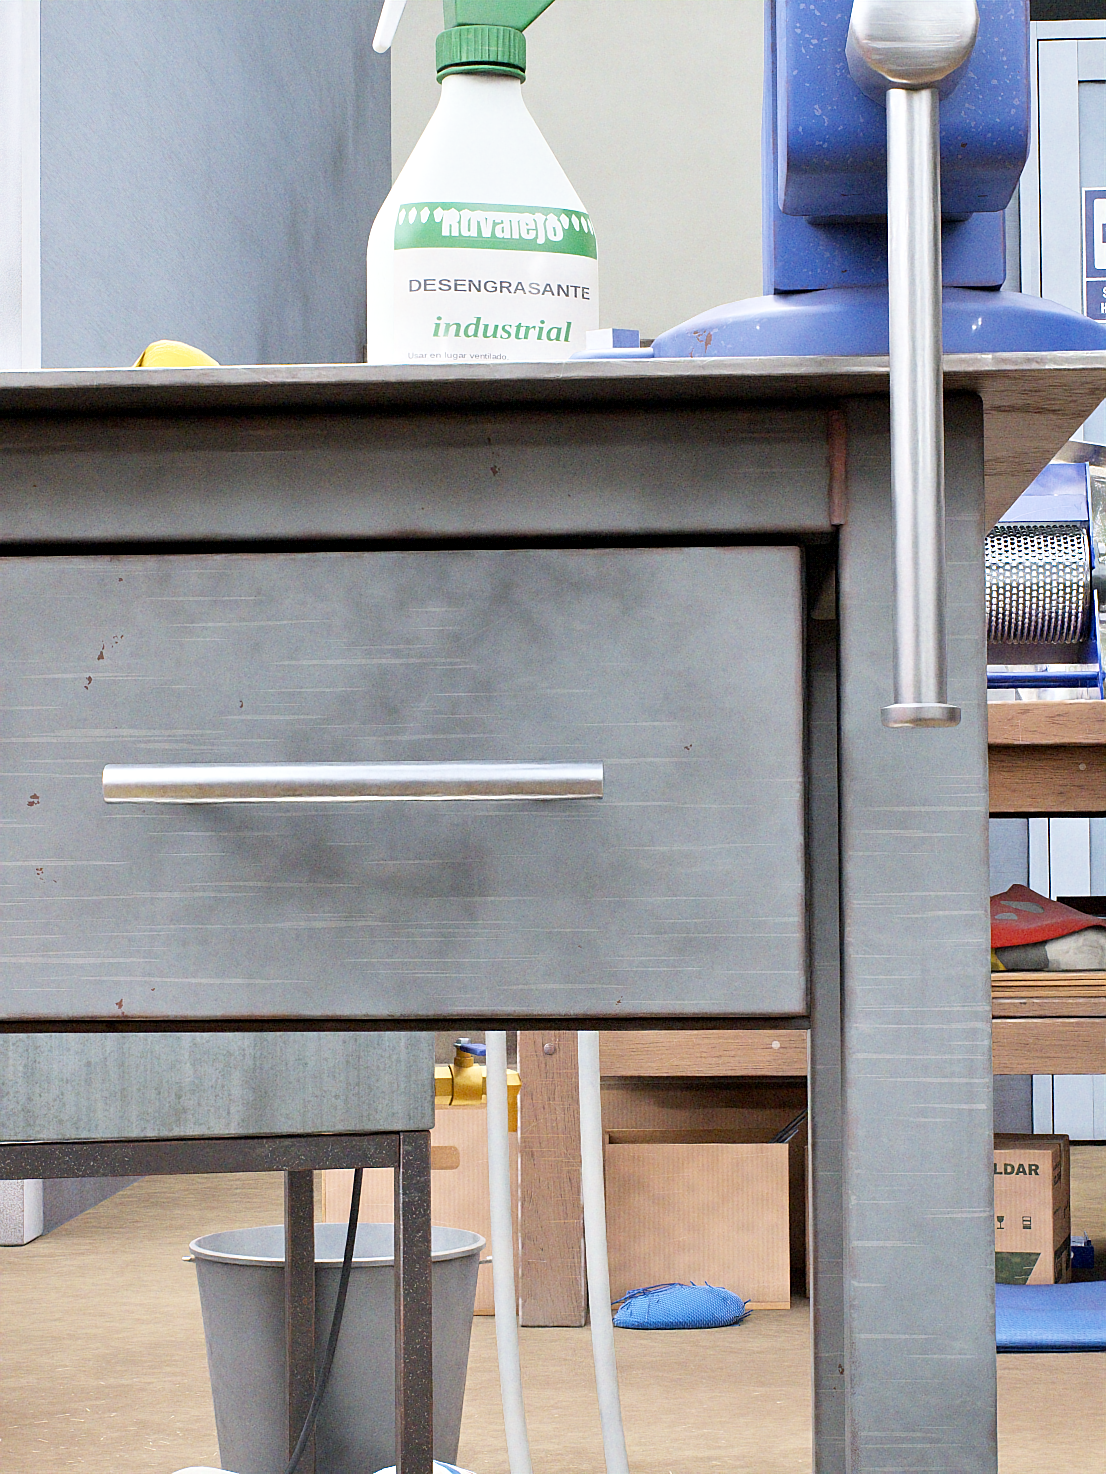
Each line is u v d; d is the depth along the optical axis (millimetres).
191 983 967
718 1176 4394
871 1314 951
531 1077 4249
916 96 818
